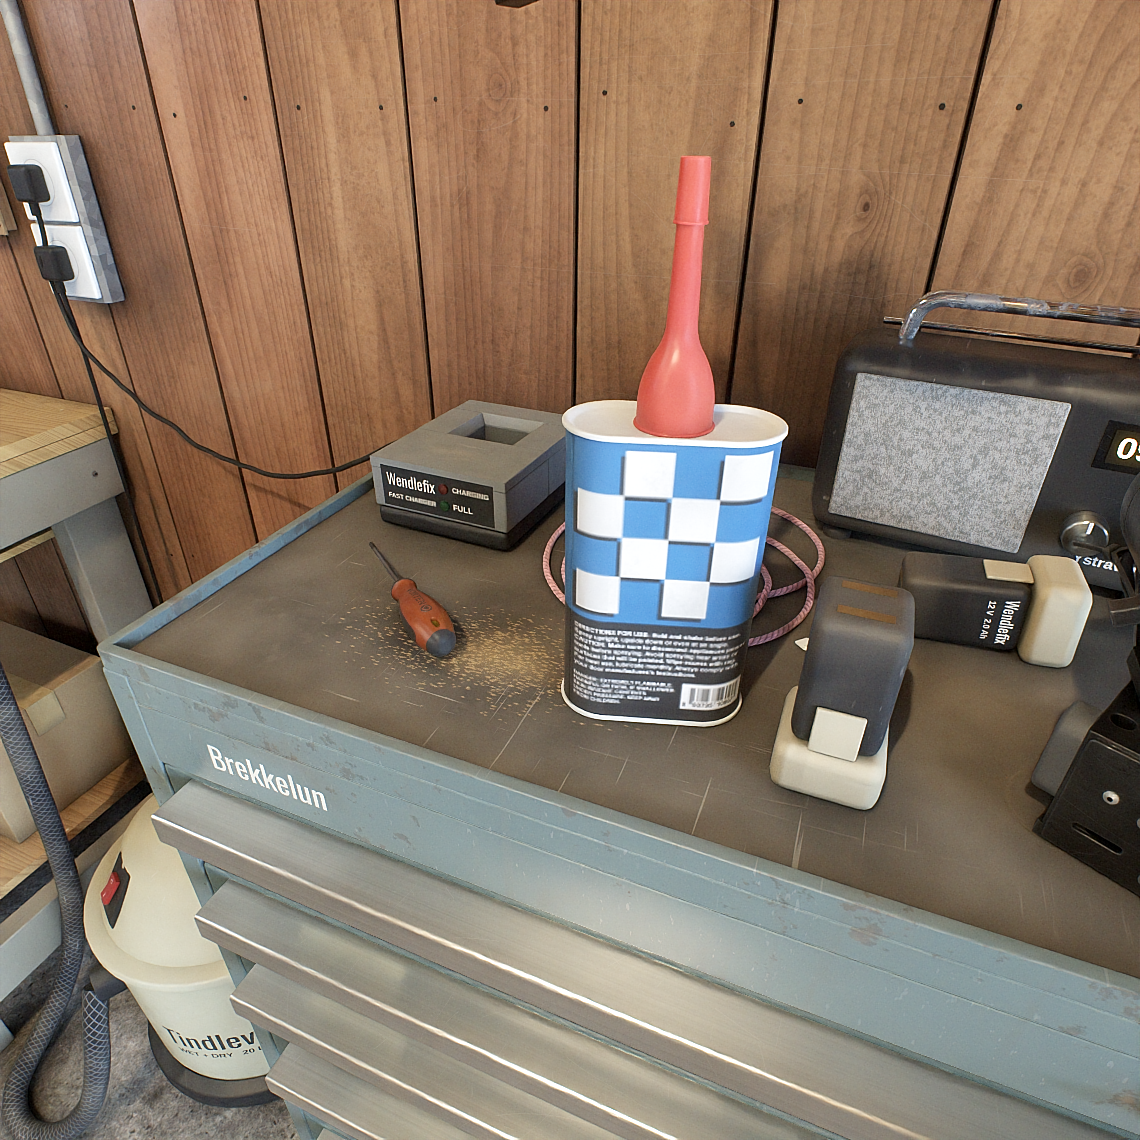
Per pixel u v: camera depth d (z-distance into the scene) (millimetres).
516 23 624
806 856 336
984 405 483
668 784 372
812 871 329
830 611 321
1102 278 555
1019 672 449
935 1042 327
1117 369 464
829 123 575
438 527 579
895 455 525
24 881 1415
